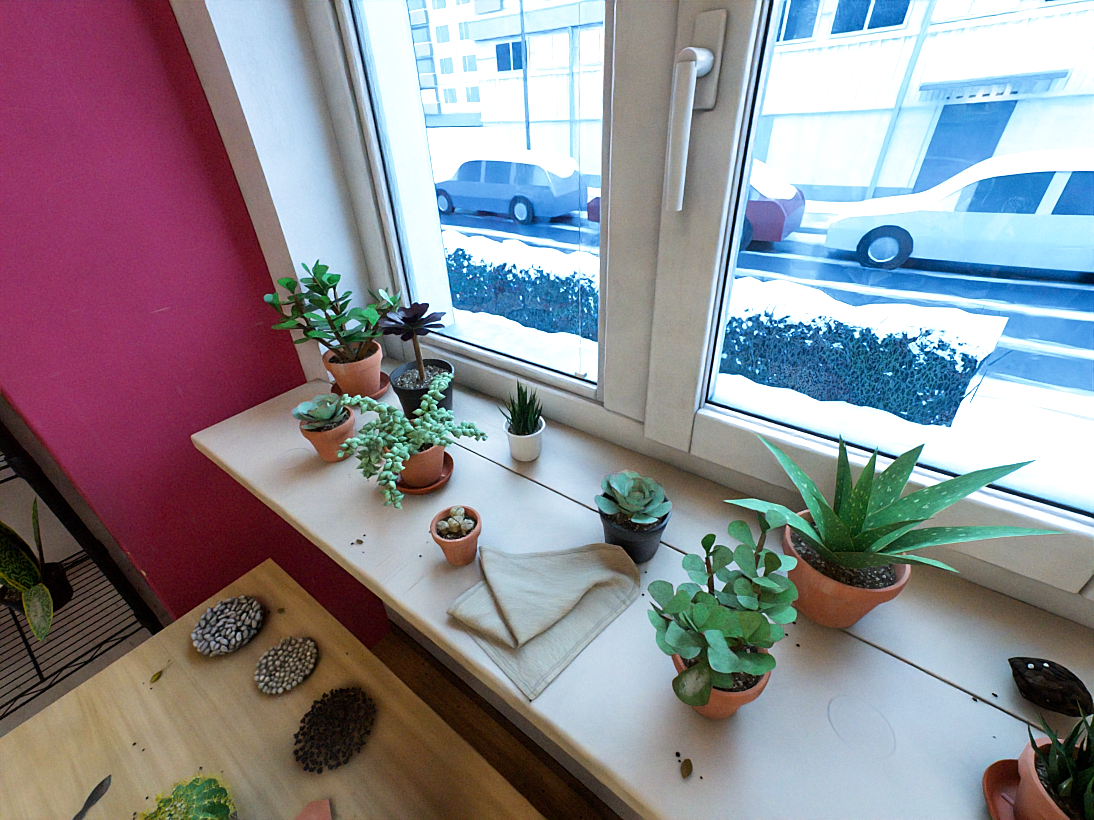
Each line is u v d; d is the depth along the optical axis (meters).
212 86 0.763
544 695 0.454
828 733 0.419
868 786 0.389
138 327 0.803
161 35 0.729
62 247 0.711
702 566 0.411
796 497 0.619
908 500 0.450
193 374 0.885
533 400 0.726
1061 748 0.333
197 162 0.800
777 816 0.375
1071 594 0.489
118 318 0.780
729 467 0.638
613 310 0.660
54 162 0.683
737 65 0.439
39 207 0.684
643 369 0.674
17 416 1.025
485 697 1.285
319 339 0.878
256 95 0.750
